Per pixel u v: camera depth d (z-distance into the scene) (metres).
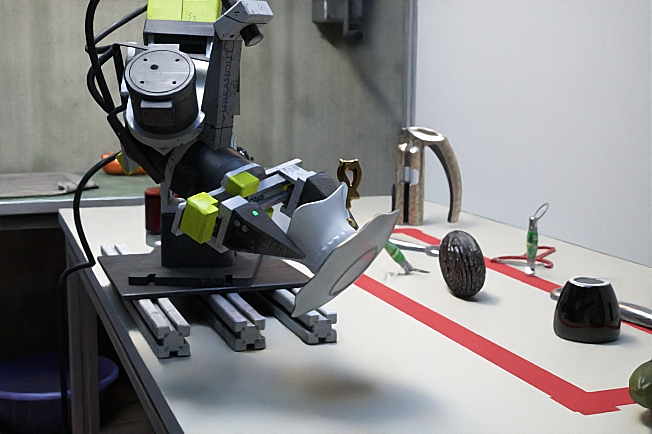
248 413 0.712
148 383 0.818
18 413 1.932
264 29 2.361
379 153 2.536
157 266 1.018
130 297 0.930
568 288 0.919
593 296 0.902
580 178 1.398
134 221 1.592
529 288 1.131
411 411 0.720
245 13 0.738
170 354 0.856
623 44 1.291
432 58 1.836
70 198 1.789
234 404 0.731
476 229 1.548
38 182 1.980
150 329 0.892
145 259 1.054
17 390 2.114
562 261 1.294
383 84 2.510
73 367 1.717
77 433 1.738
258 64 2.369
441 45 1.798
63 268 2.257
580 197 1.400
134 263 1.076
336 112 2.470
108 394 2.223
